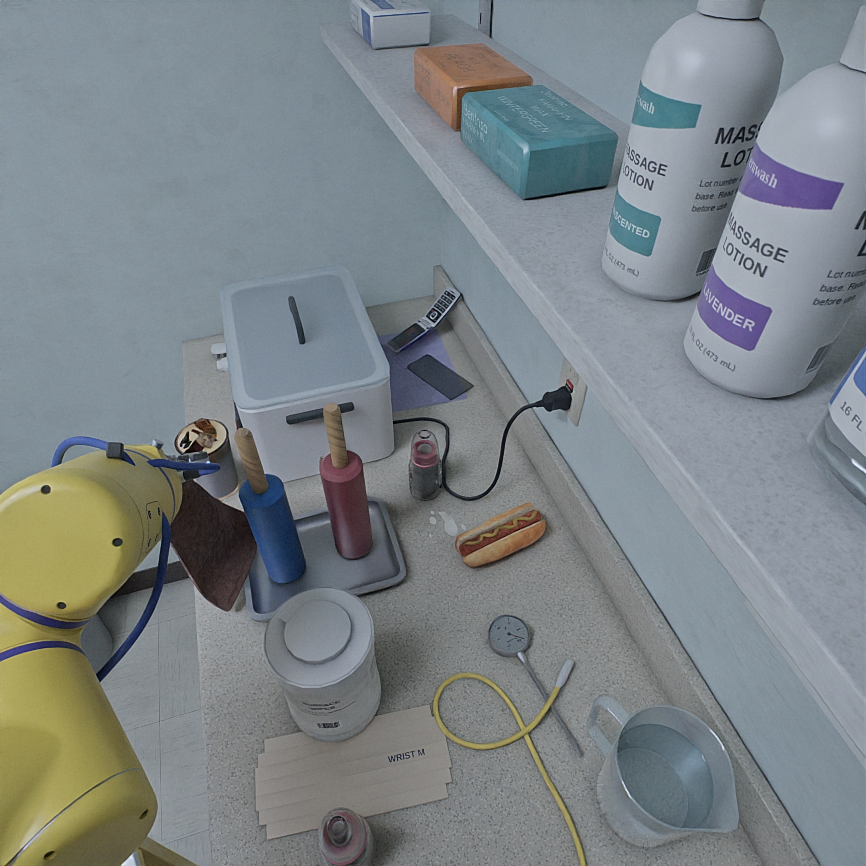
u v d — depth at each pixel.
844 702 0.221
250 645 0.848
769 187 0.257
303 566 0.916
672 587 0.764
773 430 0.306
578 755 0.747
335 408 0.740
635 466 0.786
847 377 0.262
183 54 0.979
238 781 0.727
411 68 0.753
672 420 0.311
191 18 0.949
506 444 1.119
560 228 0.456
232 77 1.025
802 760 0.598
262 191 1.175
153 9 0.926
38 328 1.222
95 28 0.919
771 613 0.249
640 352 0.350
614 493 0.857
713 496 0.276
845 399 0.261
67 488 0.392
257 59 1.018
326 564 0.936
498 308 1.130
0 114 0.956
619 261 0.382
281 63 1.033
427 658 0.835
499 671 0.822
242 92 1.045
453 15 0.964
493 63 0.610
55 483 0.391
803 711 0.582
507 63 0.610
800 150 0.240
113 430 1.456
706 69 0.291
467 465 1.083
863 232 0.247
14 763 0.344
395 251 1.359
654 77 0.311
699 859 0.669
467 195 0.496
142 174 1.086
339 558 0.944
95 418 1.416
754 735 0.666
